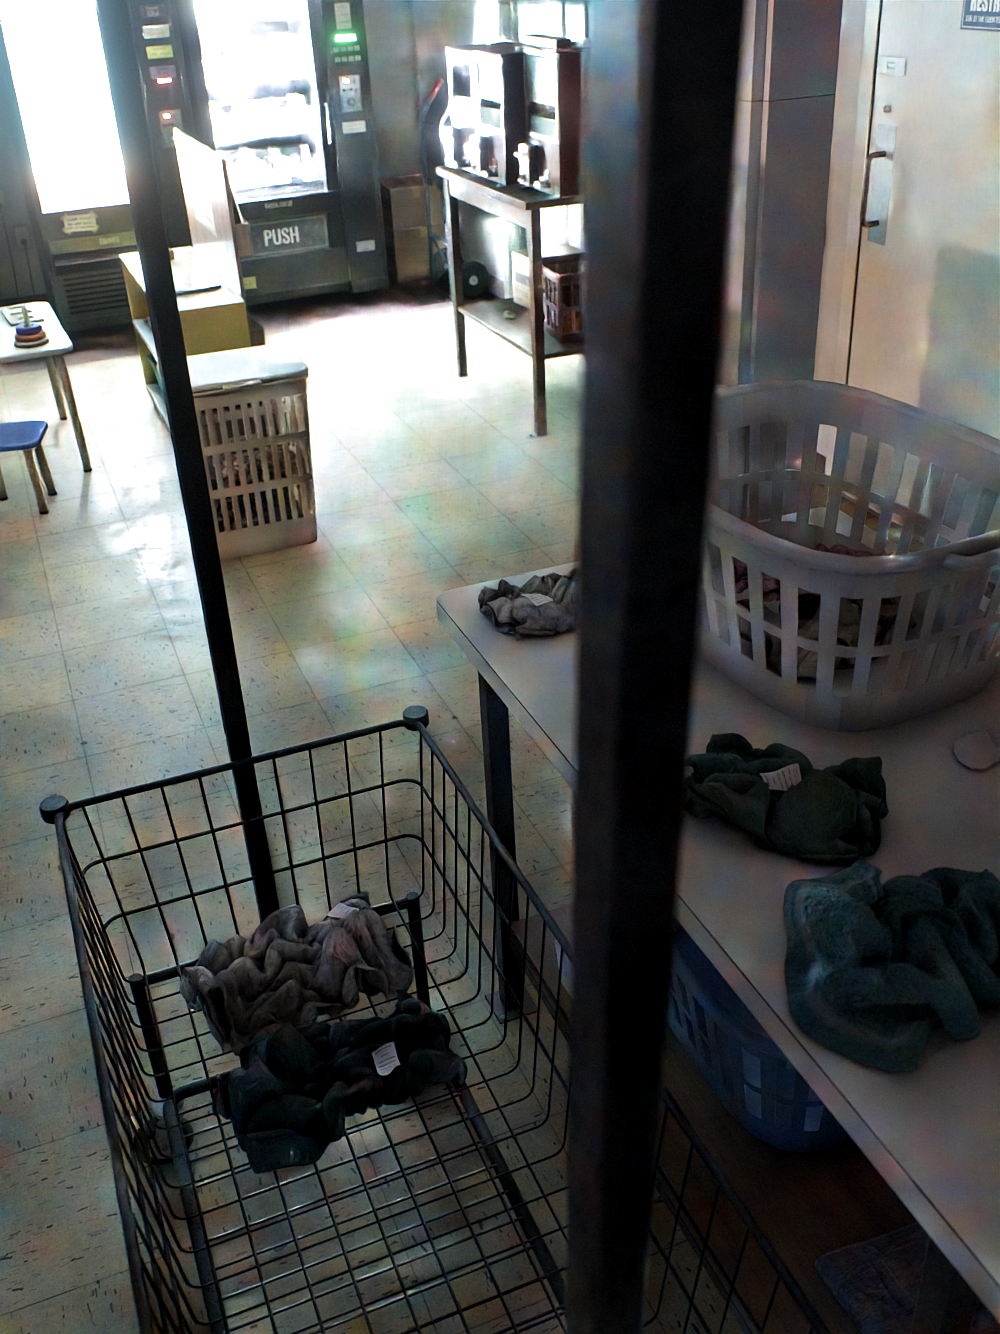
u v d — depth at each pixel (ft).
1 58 19.436
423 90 24.256
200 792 10.126
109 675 11.827
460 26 21.860
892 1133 3.599
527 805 9.755
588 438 1.389
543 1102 7.294
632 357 1.251
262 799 10.001
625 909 1.675
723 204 1.193
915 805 4.896
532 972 7.244
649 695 1.489
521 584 6.703
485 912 8.723
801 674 5.641
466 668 11.601
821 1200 5.817
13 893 9.158
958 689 5.436
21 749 10.807
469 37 21.605
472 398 18.213
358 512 14.848
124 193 20.930
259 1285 5.855
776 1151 6.059
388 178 24.540
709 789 4.732
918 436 6.059
